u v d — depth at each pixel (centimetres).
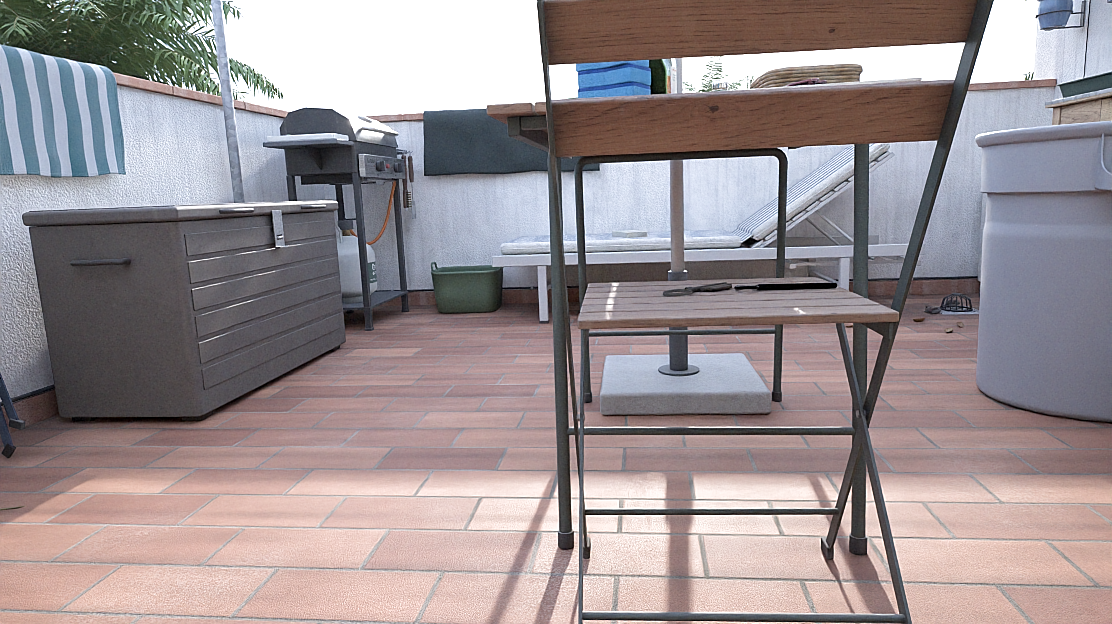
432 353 273.5
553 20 65.4
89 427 196.8
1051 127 163.2
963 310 313.2
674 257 200.3
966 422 173.1
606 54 67.1
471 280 359.5
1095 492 132.6
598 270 384.9
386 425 188.4
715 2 63.7
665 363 216.8
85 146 219.2
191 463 166.0
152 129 256.0
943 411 182.0
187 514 138.5
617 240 321.7
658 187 373.8
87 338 194.8
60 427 197.9
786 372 225.7
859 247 109.1
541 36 64.3
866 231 108.7
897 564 82.6
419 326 332.4
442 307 364.9
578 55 67.3
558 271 114.7
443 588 108.7
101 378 196.4
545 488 144.1
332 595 108.0
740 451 160.0
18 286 199.8
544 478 149.2
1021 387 179.2
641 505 134.6
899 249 304.0
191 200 277.4
